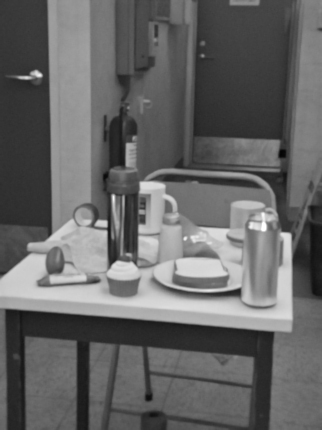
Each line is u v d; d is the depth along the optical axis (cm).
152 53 435.5
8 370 144.7
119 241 143.2
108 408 209.2
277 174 654.3
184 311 132.5
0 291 139.5
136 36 386.1
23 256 366.8
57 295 138.0
